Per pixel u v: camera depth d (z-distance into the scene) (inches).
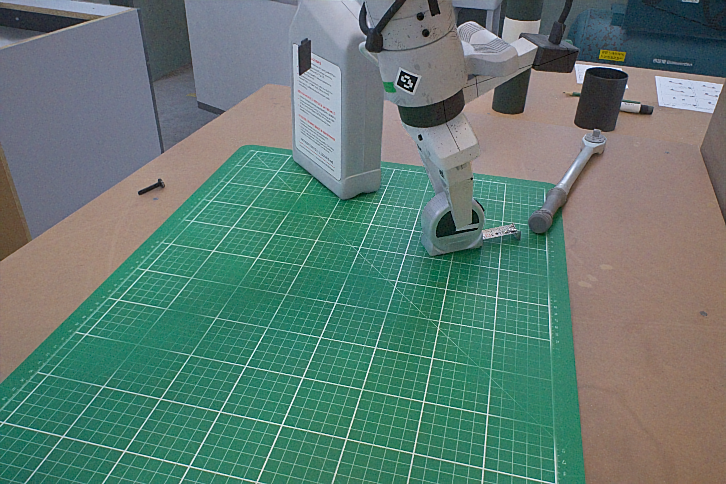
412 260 25.03
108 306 21.97
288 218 27.60
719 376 20.04
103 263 24.43
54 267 24.10
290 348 20.39
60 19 67.05
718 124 34.99
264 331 21.08
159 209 28.19
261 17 96.27
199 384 18.91
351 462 16.65
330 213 28.09
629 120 44.02
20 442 16.89
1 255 60.63
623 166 33.66
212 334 20.87
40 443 16.88
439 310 22.33
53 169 56.84
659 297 23.59
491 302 22.82
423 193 30.02
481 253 25.63
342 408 18.26
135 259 24.51
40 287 22.99
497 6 123.19
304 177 31.12
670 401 19.04
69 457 16.52
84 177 60.78
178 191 29.72
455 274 24.28
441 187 25.11
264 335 20.90
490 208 28.94
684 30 110.63
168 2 139.88
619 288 24.02
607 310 22.82
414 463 16.68
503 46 20.01
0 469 16.14
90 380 18.91
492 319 21.98
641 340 21.44
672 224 28.40
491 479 16.32
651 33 115.39
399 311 22.21
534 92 48.69
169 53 143.99
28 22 68.91
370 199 29.34
